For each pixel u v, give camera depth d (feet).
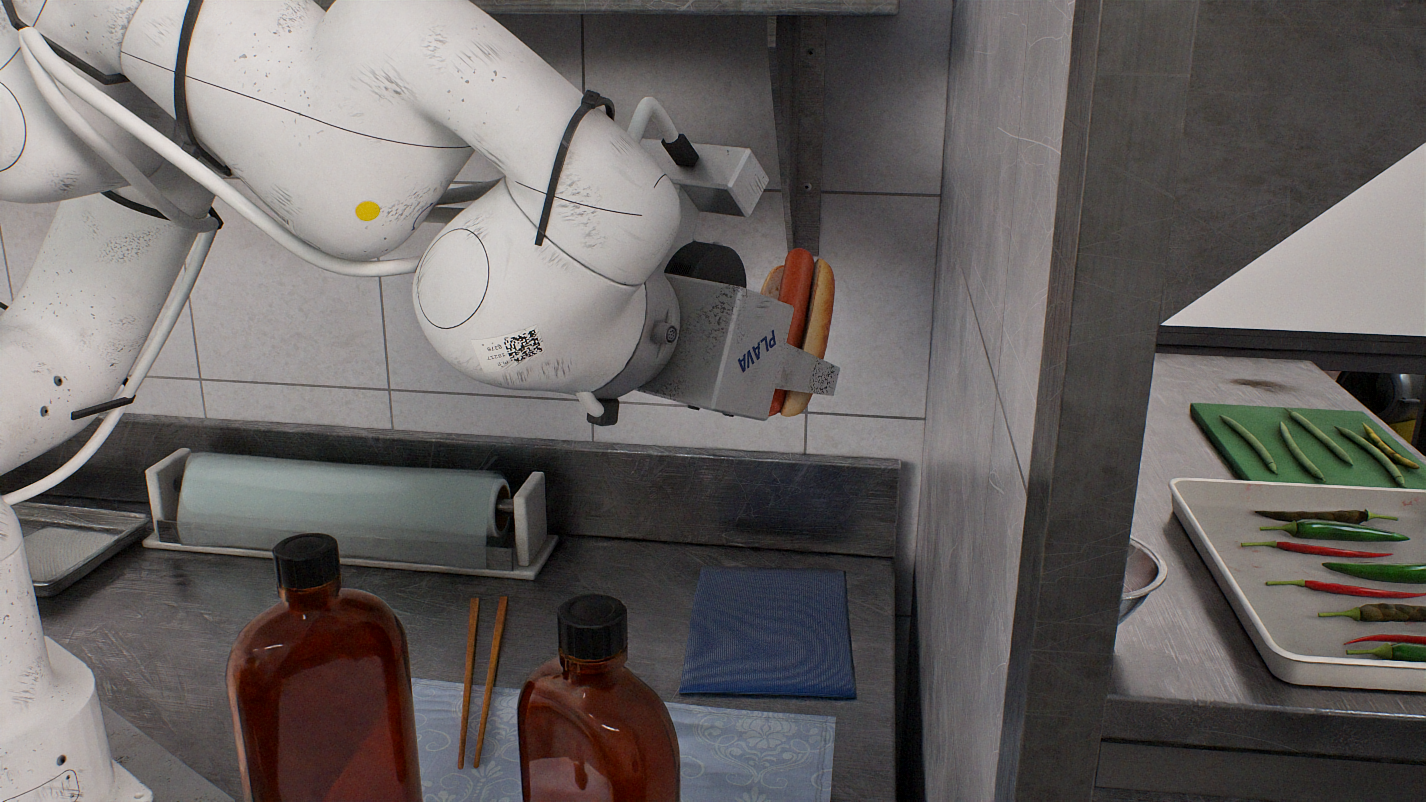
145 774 2.328
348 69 1.481
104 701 2.671
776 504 3.426
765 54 3.118
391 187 1.561
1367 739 2.782
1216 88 1.444
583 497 3.515
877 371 3.353
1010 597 1.279
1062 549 1.033
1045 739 1.097
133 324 2.191
